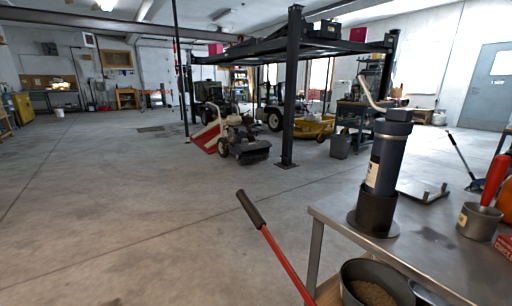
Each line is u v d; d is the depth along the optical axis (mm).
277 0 5305
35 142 4536
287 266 481
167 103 11003
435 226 567
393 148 479
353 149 3829
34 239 1730
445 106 6007
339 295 773
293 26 2601
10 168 3165
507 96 5050
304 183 2667
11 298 1258
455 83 5752
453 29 5598
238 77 12334
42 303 1229
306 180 2748
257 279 1373
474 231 512
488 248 492
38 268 1460
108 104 9725
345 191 749
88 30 8121
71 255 1569
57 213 2073
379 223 532
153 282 1355
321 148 4062
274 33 3312
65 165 3272
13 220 1970
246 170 3064
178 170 3072
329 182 2691
